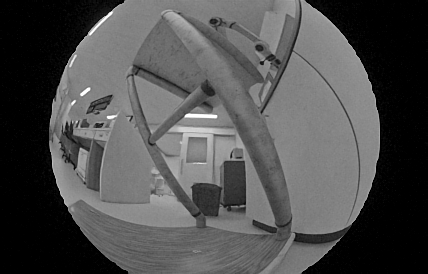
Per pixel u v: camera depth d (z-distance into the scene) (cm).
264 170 18.3
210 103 81.8
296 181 34.8
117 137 92.5
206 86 20.0
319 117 25.3
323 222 10.2
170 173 45.9
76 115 240.2
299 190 31.3
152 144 43.0
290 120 43.5
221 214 140.7
